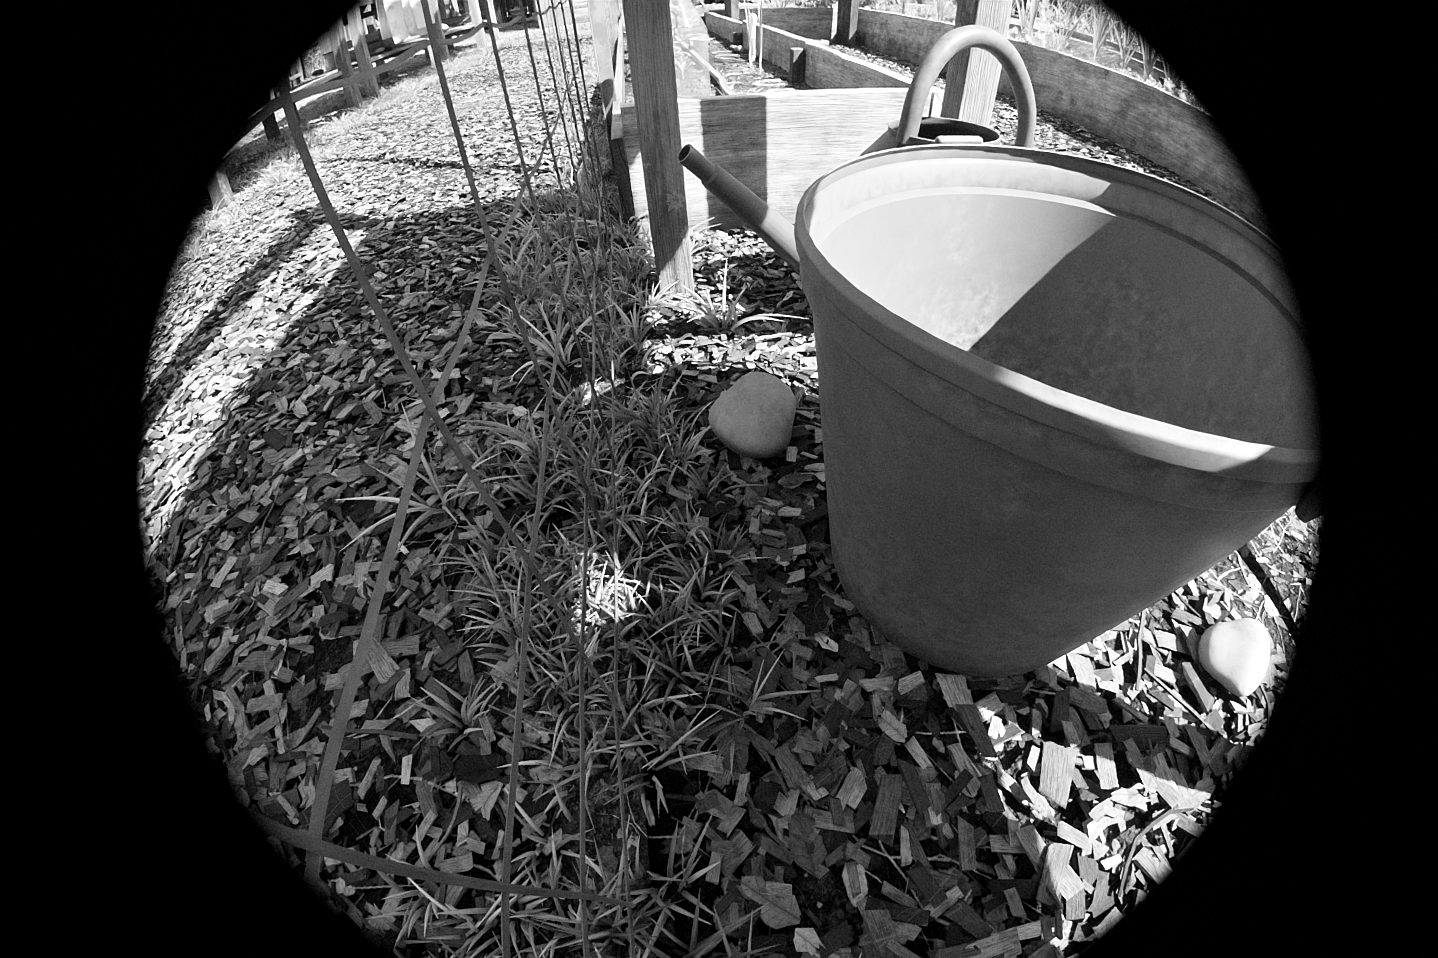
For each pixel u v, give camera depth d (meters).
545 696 0.317
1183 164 1.136
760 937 0.243
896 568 0.277
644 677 0.332
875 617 0.346
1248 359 0.256
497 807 0.288
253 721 0.324
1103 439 0.136
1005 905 0.250
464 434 0.517
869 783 0.295
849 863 0.270
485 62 3.220
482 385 0.580
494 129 1.536
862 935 0.244
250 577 0.399
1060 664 0.337
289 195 1.285
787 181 0.832
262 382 0.602
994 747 0.311
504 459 0.490
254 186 1.440
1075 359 0.369
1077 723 0.310
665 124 0.549
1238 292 0.260
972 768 0.298
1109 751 0.293
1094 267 0.332
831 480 0.310
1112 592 0.206
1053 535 0.185
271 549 0.422
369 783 0.296
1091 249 0.328
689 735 0.300
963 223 0.342
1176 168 1.163
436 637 0.371
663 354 0.618
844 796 0.291
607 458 0.492
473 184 0.173
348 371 0.618
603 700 0.312
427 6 0.130
